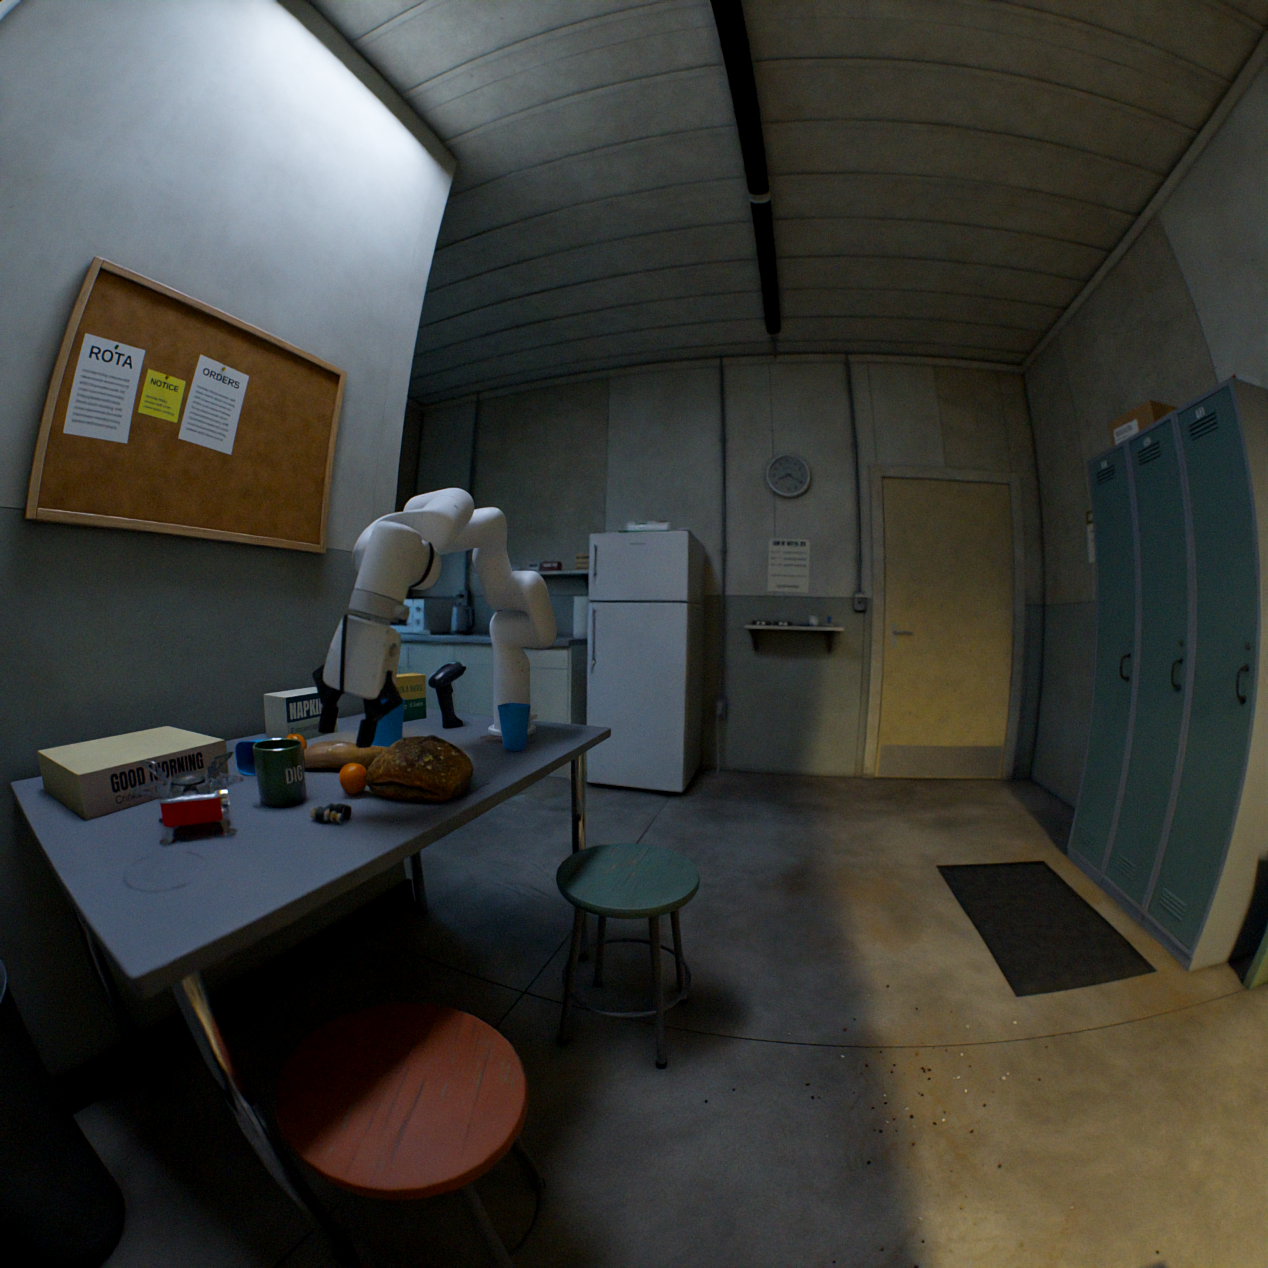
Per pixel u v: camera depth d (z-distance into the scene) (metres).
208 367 0.779
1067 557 2.423
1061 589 2.516
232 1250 0.247
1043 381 2.422
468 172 1.523
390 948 1.274
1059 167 1.025
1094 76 0.538
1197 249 0.803
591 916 1.589
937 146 1.178
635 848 1.170
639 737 2.897
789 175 1.531
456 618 3.579
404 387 1.465
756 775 3.301
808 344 3.019
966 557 2.912
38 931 0.413
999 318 2.240
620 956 1.362
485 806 0.768
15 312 0.323
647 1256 0.429
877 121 1.137
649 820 2.510
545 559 3.761
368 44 0.763
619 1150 0.668
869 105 1.073
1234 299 0.728
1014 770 2.844
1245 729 0.745
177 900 0.337
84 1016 0.442
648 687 2.872
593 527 3.644
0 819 0.394
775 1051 0.939
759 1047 0.959
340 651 0.614
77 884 0.290
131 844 0.406
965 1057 0.794
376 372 1.330
